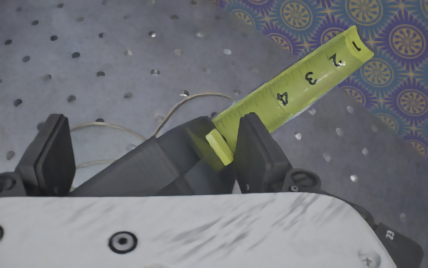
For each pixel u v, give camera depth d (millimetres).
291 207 65
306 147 408
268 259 52
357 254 54
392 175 417
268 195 68
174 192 111
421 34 323
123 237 52
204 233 56
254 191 114
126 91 392
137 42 433
